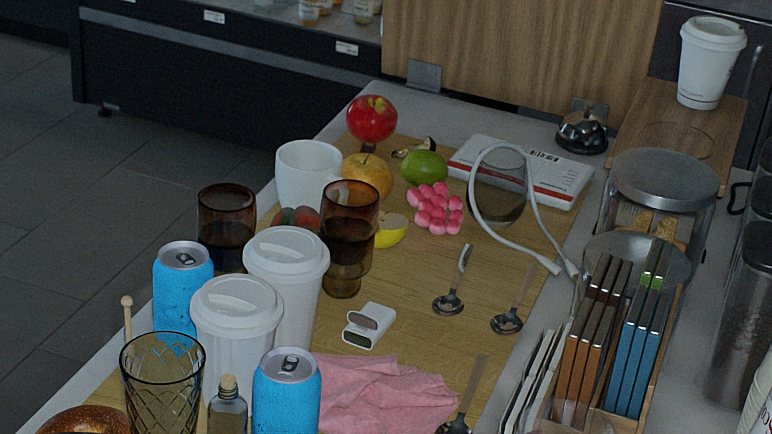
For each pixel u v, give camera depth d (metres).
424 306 1.407
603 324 1.101
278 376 1.085
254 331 1.129
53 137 3.489
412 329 1.365
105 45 3.440
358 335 1.344
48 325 2.705
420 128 1.829
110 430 1.128
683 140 1.594
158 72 3.416
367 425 1.174
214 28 3.276
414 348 1.334
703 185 1.387
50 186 3.244
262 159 3.492
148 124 3.621
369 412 1.219
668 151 1.457
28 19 3.944
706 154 1.564
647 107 1.678
